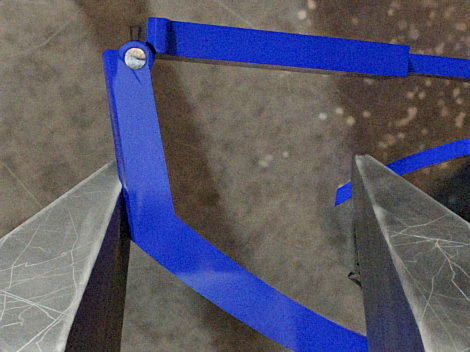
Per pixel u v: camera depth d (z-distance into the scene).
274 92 0.165
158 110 0.159
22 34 0.147
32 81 0.150
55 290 0.092
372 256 0.114
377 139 0.175
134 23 0.152
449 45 0.172
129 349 0.174
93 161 0.159
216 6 0.156
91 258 0.099
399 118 0.175
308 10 0.161
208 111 0.162
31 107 0.152
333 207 0.177
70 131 0.155
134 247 0.167
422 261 0.098
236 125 0.165
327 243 0.179
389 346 0.101
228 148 0.166
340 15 0.163
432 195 0.183
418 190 0.118
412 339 0.087
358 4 0.164
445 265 0.097
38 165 0.156
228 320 0.179
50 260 0.099
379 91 0.171
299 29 0.162
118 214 0.118
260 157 0.168
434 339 0.082
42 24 0.148
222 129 0.164
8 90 0.150
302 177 0.172
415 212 0.111
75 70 0.152
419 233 0.105
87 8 0.149
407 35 0.169
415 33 0.168
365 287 0.121
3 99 0.150
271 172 0.170
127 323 0.172
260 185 0.170
